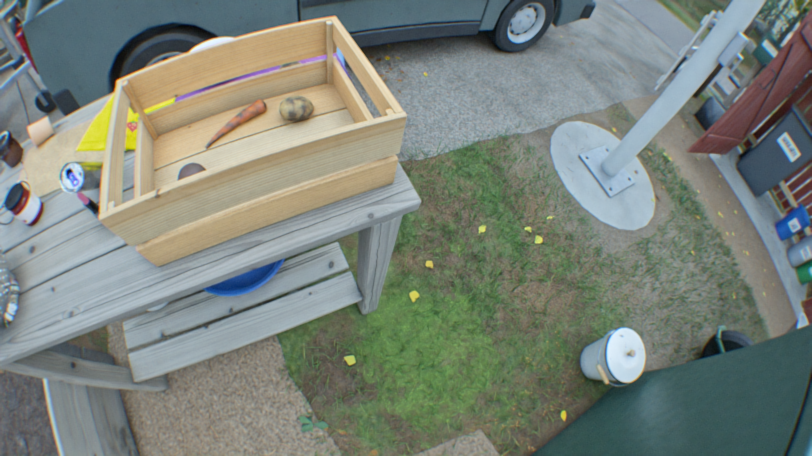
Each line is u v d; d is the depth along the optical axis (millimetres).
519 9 1864
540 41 2454
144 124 484
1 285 273
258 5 1177
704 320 1372
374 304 1110
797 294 1643
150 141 504
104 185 309
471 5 1683
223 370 1022
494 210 1515
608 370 1012
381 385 1048
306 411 1008
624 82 2424
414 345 1178
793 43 884
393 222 574
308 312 951
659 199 1750
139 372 759
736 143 1992
